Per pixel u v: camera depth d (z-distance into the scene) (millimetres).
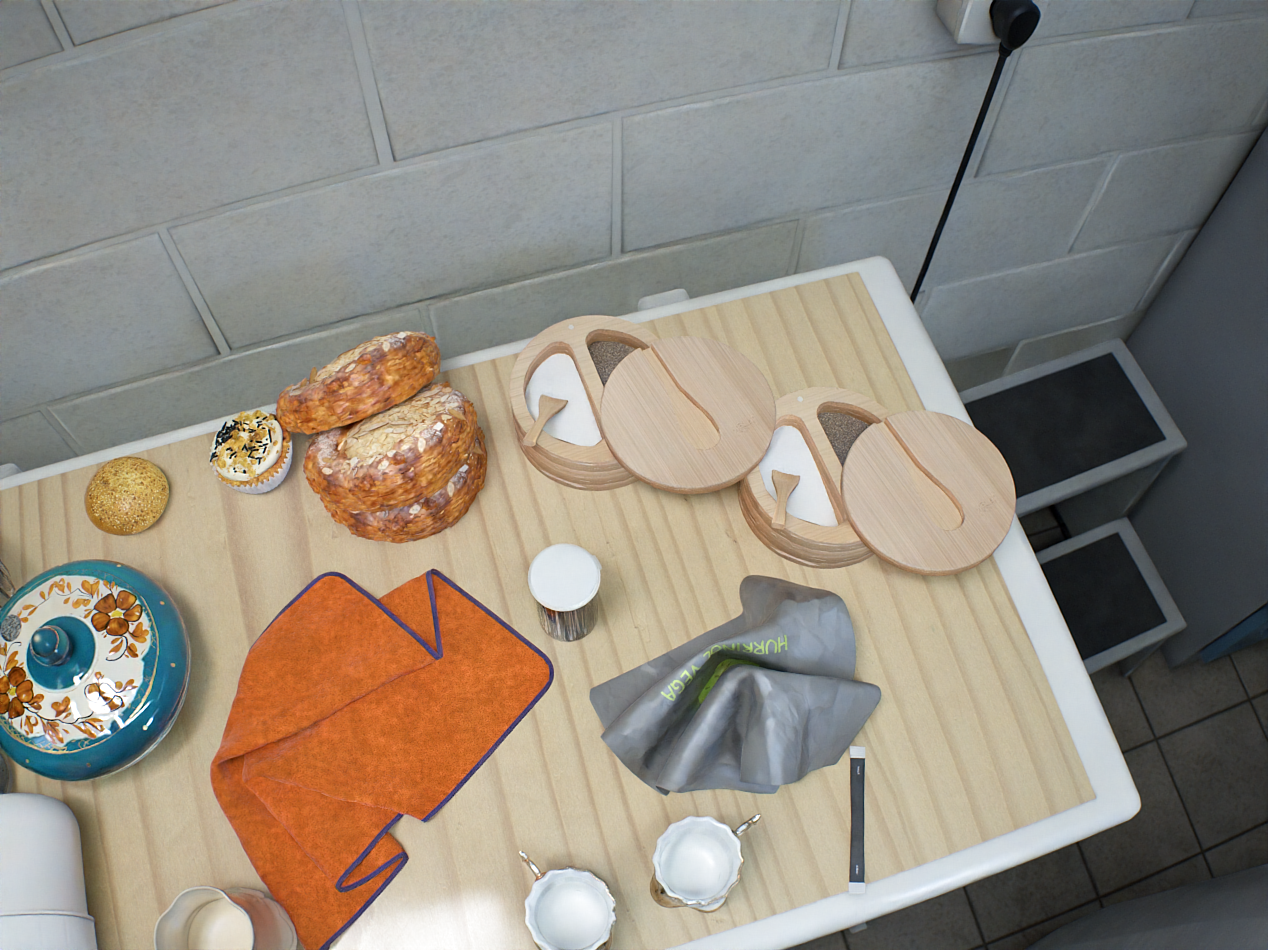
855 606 874
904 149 1075
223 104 794
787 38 900
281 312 1031
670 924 766
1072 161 1174
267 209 907
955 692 840
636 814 803
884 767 815
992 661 851
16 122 741
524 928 766
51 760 755
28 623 789
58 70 715
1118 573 1555
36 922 677
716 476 856
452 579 890
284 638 854
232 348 1056
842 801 804
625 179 1006
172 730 833
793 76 946
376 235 977
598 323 935
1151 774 1636
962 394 1438
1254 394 1354
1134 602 1534
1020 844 786
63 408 1053
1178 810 1607
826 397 900
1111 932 1095
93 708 761
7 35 674
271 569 895
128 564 898
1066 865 1578
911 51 948
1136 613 1526
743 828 728
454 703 841
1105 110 1098
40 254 864
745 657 807
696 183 1038
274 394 1144
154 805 806
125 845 791
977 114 1054
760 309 1005
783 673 769
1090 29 976
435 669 854
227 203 886
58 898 702
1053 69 1018
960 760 816
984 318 1441
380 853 781
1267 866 926
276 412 894
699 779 781
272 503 923
